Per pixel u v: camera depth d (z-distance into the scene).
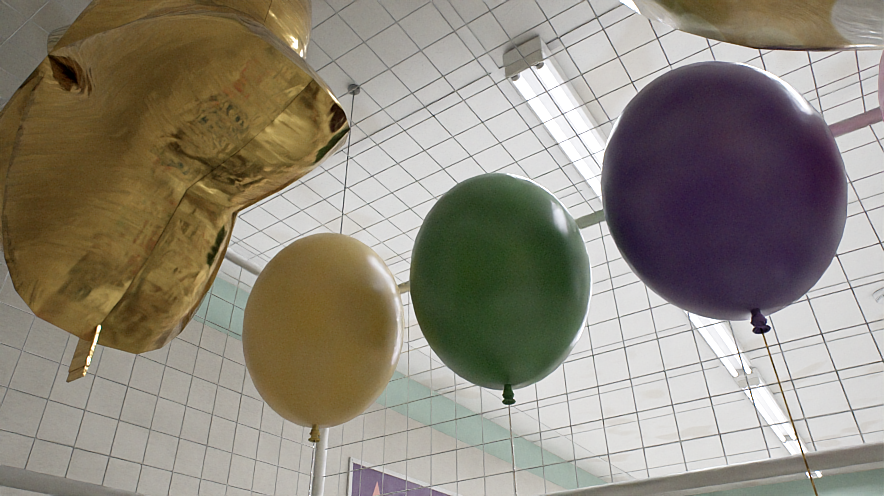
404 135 1.893
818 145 0.629
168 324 0.502
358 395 0.926
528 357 0.783
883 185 2.121
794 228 0.606
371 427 3.043
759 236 0.608
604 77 1.717
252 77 0.434
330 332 0.897
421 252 0.850
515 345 0.774
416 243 0.880
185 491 2.120
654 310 2.843
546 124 1.728
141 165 0.462
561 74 1.652
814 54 1.662
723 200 0.615
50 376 1.877
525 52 1.590
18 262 0.432
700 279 0.645
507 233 0.792
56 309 0.442
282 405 0.917
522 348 0.777
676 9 0.333
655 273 0.686
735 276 0.626
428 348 3.147
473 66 1.681
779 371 3.455
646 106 0.706
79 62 0.486
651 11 0.359
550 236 0.806
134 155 0.461
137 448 2.029
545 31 1.592
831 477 5.345
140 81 0.443
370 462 2.954
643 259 0.690
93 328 0.460
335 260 0.958
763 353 3.253
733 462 4.988
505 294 0.768
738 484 5.593
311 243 0.993
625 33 1.599
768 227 0.606
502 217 0.807
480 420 3.954
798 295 0.650
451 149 1.947
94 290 0.451
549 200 0.856
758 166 0.610
